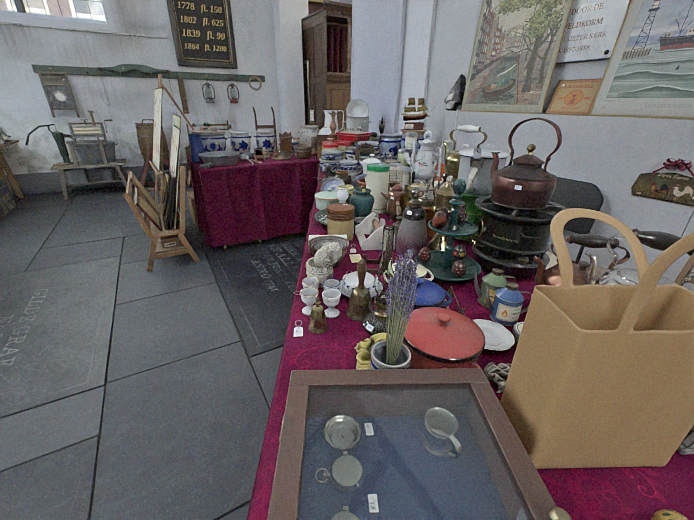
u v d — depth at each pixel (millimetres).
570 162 1896
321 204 1673
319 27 5090
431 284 844
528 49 2012
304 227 3306
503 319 829
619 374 422
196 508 1123
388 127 3314
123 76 4736
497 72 2205
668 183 1544
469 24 2404
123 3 4469
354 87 3698
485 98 2306
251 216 3040
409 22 2858
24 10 4165
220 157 2734
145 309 2185
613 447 486
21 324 2024
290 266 2776
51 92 4391
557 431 468
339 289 899
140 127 4729
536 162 973
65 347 1842
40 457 1285
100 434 1376
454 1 2474
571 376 421
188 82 5162
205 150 3053
